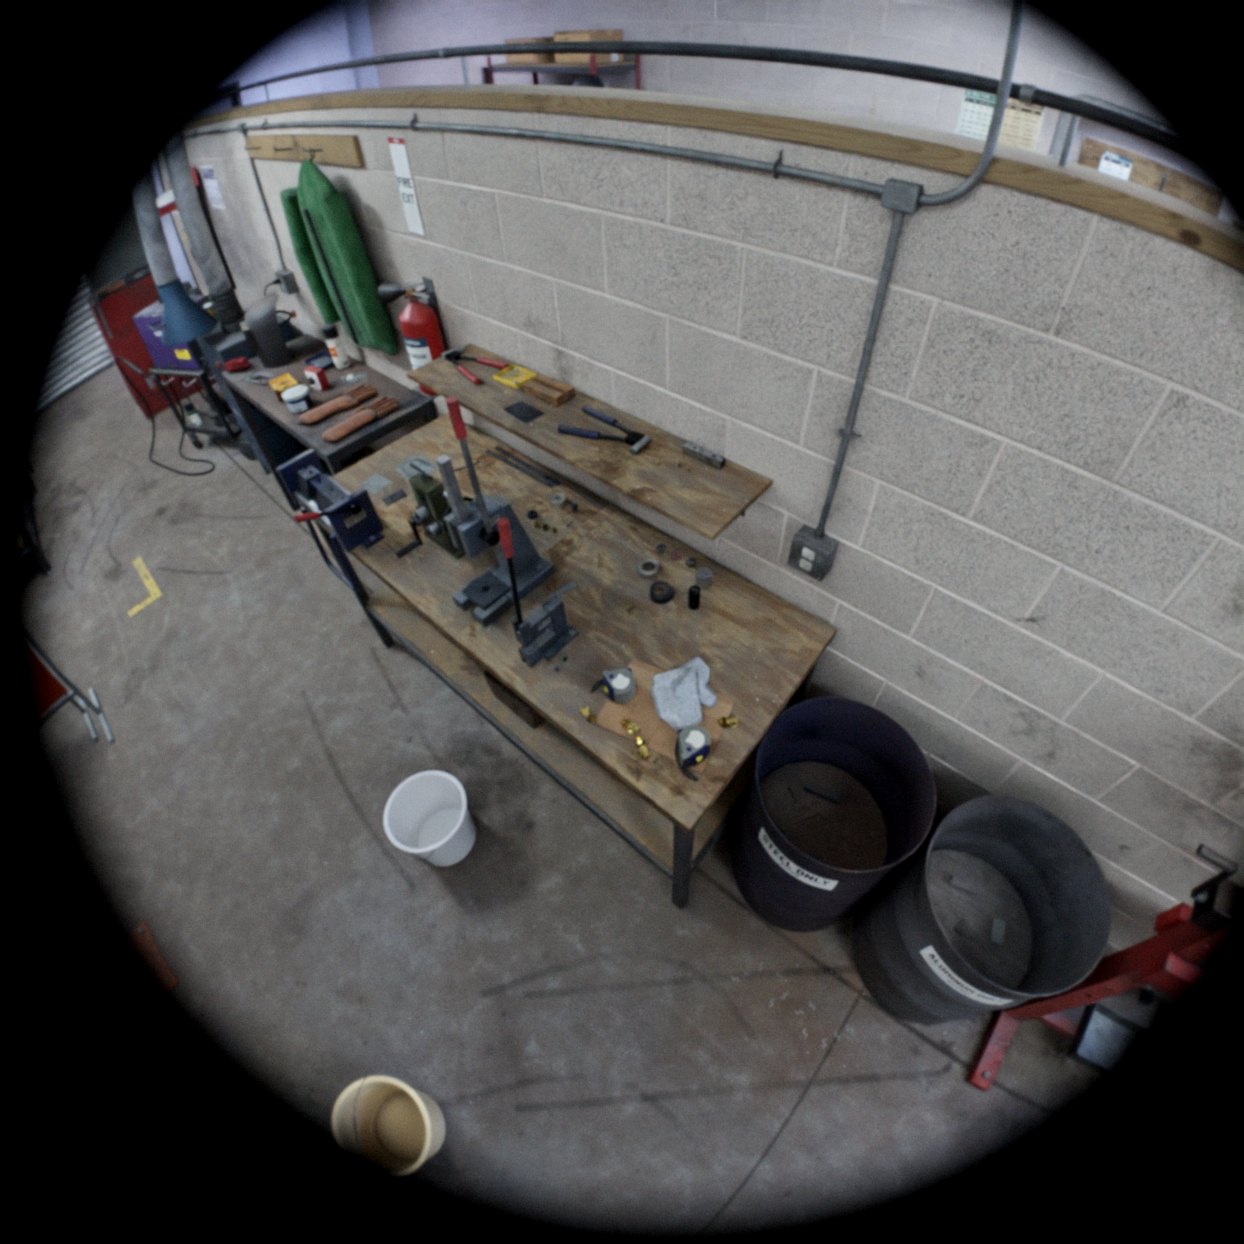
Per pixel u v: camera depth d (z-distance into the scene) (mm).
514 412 1664
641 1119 1477
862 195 950
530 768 2234
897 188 882
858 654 1643
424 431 2270
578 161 1267
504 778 2204
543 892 1923
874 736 1679
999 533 1159
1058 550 1091
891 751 1650
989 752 1528
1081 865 1348
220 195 2697
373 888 1902
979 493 1138
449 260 1787
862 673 1680
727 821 1814
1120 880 1461
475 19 4485
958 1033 1617
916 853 1490
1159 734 1151
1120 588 1046
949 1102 1480
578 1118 1473
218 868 1898
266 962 1700
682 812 1262
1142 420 866
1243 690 971
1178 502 894
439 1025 1626
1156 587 997
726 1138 1443
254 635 2639
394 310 2193
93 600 2756
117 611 2711
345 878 1918
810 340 1181
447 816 2090
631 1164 1391
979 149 813
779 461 1421
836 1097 1513
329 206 1805
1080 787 1382
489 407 1685
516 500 1982
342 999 1651
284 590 2840
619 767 1331
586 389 1732
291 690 2440
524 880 1948
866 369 1126
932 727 1619
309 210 1930
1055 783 1431
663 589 1681
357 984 1687
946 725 1577
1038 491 1053
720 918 1877
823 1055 1595
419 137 1535
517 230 1521
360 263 1945
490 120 1345
